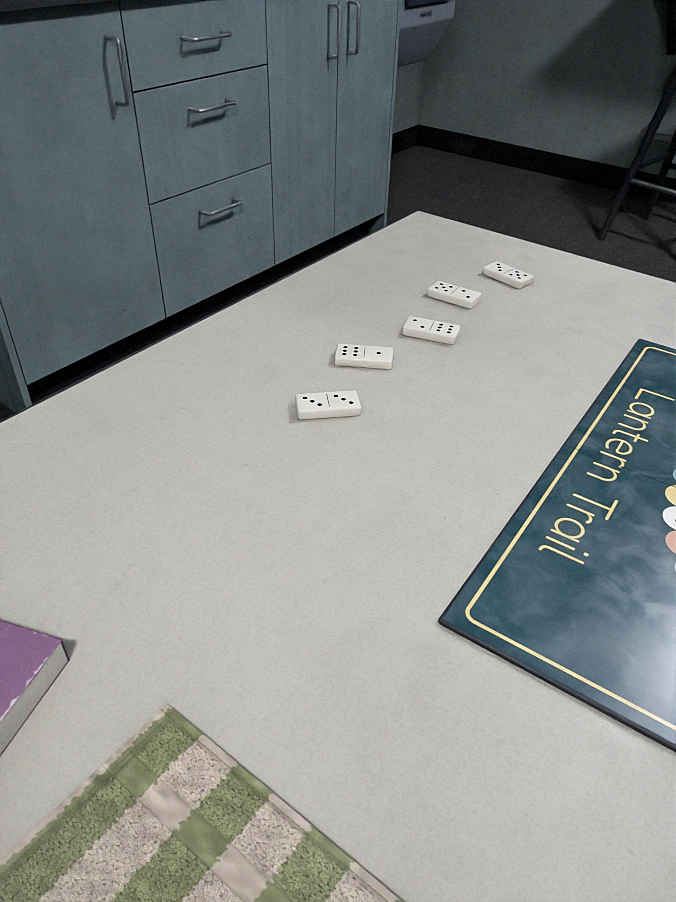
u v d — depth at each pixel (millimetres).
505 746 325
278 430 510
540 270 735
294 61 1946
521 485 468
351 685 348
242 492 457
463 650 365
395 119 3445
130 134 1626
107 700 339
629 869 285
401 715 336
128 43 1531
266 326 630
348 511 445
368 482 467
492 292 692
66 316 1688
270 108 1945
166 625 374
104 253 1702
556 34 3017
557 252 773
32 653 338
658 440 504
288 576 402
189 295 1987
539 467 483
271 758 318
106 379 558
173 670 353
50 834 287
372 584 399
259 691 344
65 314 1683
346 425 516
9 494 451
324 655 361
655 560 413
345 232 2593
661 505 450
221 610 382
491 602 386
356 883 275
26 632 348
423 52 2808
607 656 360
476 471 478
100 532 426
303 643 367
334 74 2097
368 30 2139
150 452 487
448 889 278
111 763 310
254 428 511
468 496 458
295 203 2193
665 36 2779
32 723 329
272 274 2353
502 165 3435
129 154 1646
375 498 455
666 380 567
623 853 289
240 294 2265
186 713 334
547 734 330
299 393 548
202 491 457
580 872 283
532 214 2919
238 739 325
